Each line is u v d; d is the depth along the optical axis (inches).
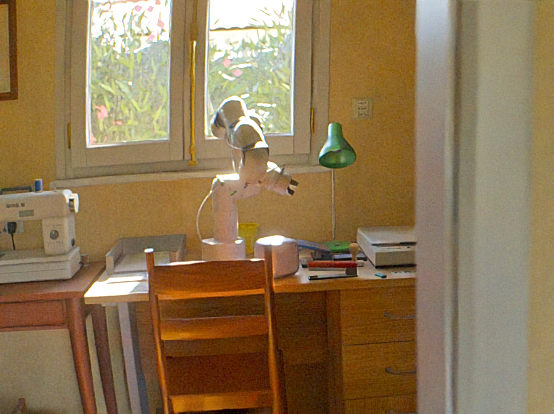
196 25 95.31
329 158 100.52
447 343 21.82
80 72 91.52
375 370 90.96
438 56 20.92
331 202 108.86
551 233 22.08
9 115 89.60
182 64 96.55
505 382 22.14
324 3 101.58
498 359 21.90
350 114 106.88
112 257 86.08
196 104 98.55
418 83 23.46
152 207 100.22
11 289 81.34
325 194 108.31
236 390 83.55
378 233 101.68
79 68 91.33
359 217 110.70
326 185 108.07
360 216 110.72
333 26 103.10
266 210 105.97
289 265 87.11
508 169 20.74
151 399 105.84
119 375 103.40
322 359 106.27
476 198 20.63
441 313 22.04
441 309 22.01
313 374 113.57
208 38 97.66
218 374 88.20
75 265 89.24
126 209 98.93
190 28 95.12
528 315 22.42
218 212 89.82
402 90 108.53
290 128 104.63
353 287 87.07
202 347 100.15
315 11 101.75
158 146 98.01
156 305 77.19
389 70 107.23
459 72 19.90
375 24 104.98
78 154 94.06
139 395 93.27
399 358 91.62
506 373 22.08
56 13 88.53
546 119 21.27
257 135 82.71
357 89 106.38
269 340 82.80
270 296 81.19
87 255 95.27
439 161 21.32
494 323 21.61
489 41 19.76
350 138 107.68
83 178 95.25
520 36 20.00
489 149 20.44
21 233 93.85
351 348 89.39
